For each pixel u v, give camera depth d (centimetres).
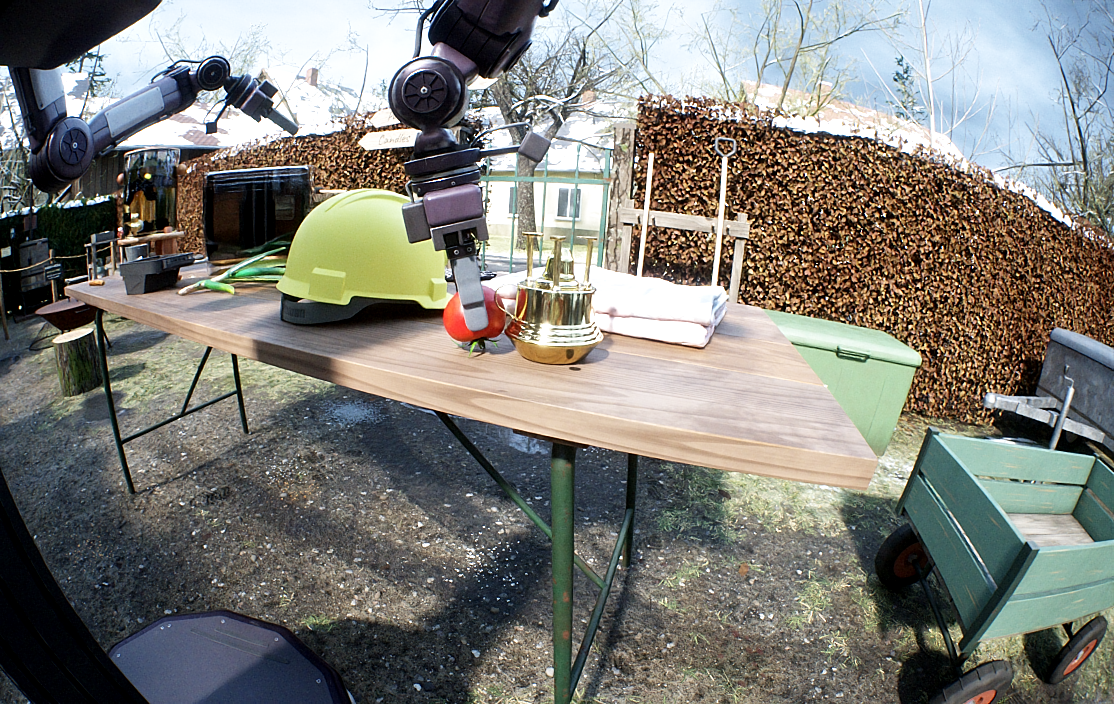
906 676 61.5
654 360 46.0
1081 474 56.0
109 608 61.5
